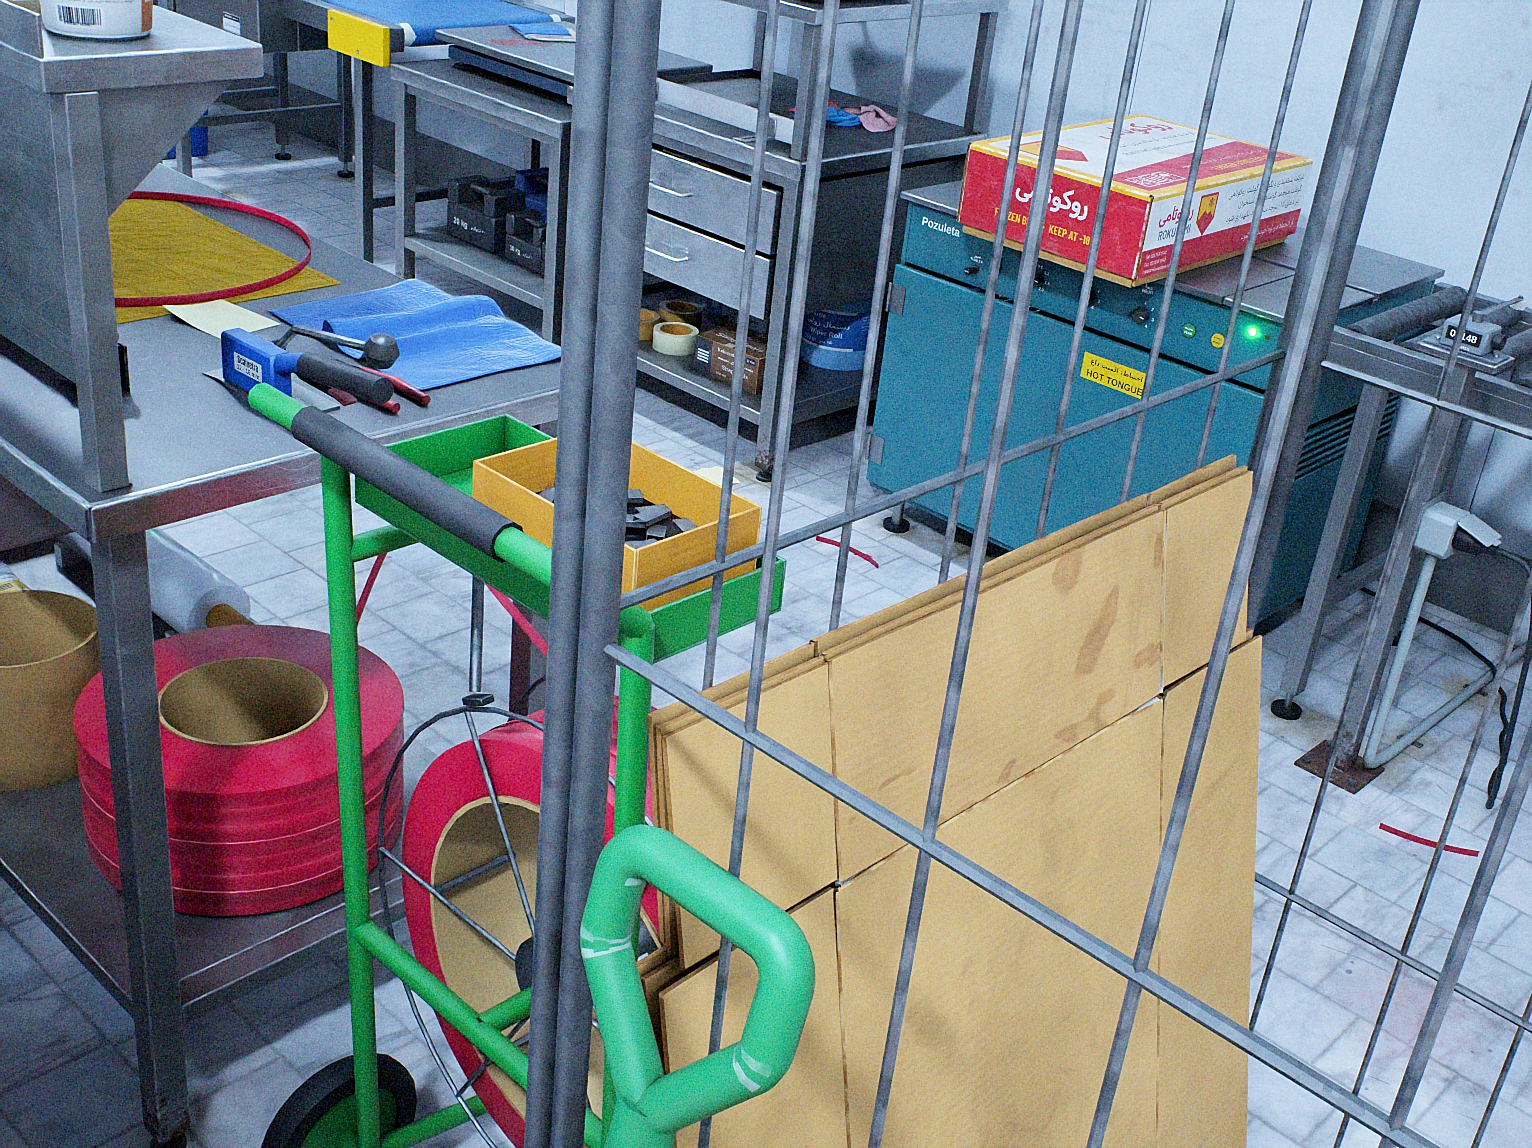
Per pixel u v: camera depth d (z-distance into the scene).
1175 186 2.960
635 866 0.838
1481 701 3.314
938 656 1.113
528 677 2.129
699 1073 0.820
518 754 1.635
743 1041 0.801
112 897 2.065
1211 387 3.045
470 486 1.556
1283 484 1.425
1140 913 1.380
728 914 0.799
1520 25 3.244
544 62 4.202
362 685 2.203
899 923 1.137
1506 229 3.364
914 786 1.121
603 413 0.794
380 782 2.116
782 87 4.225
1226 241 3.147
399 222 4.623
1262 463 0.569
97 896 2.064
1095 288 3.182
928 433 3.538
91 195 1.460
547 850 0.930
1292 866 2.754
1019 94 0.987
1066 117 3.994
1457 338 1.295
